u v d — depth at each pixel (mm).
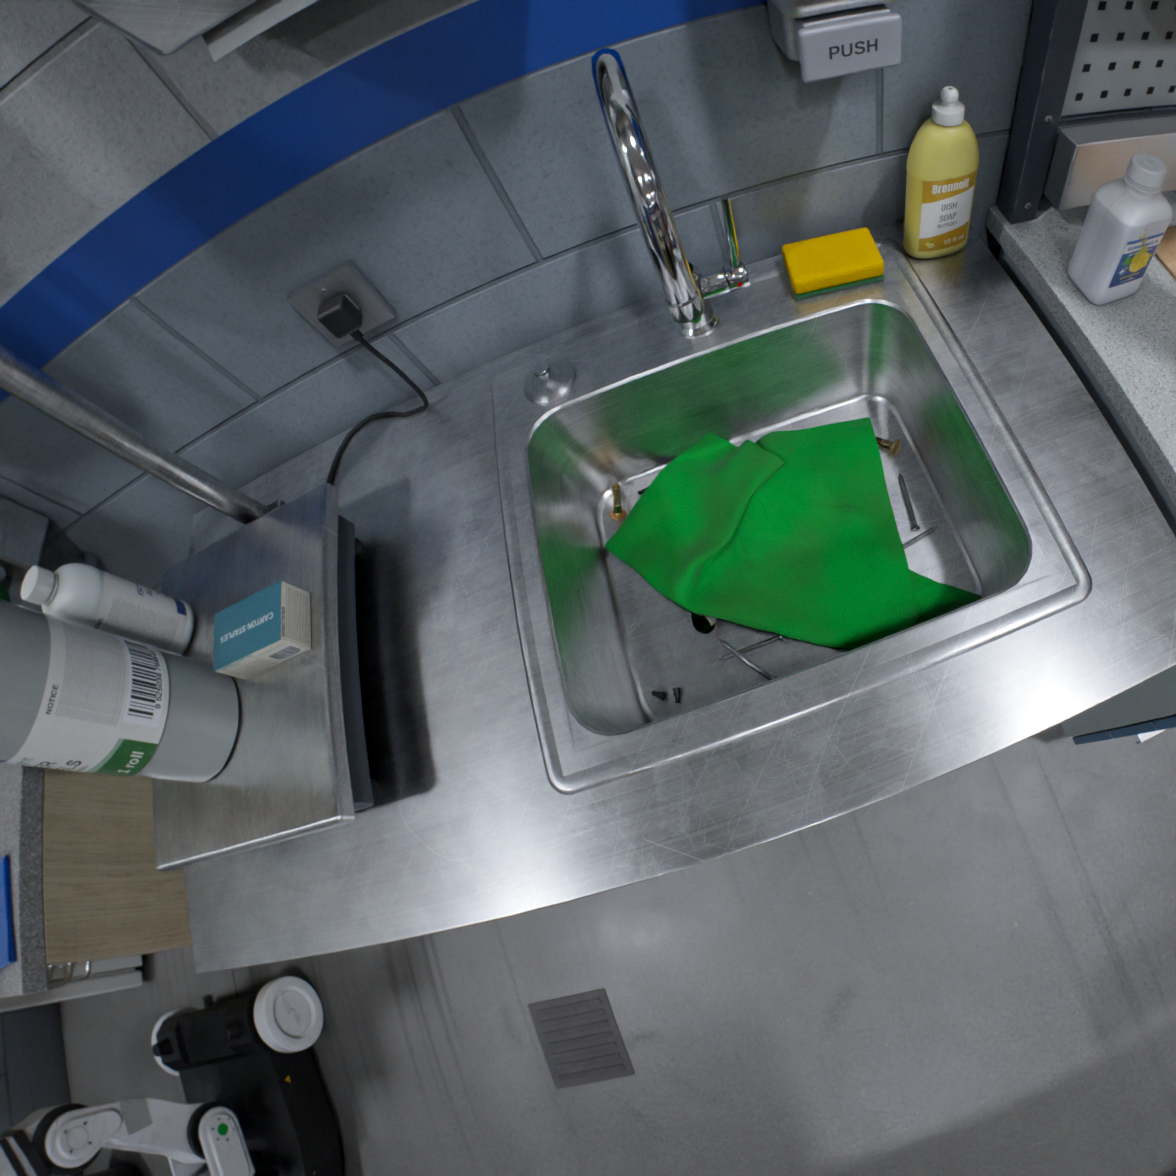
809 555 726
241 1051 862
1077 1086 1019
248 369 506
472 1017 1101
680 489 771
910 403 758
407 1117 980
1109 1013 1081
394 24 322
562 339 680
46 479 434
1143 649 513
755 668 681
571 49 407
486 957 1162
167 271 370
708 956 1174
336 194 414
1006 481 579
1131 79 579
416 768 491
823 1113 1026
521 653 533
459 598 557
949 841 1259
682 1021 1115
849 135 591
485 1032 1088
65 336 342
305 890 440
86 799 562
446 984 1130
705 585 727
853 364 766
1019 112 606
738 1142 999
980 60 547
